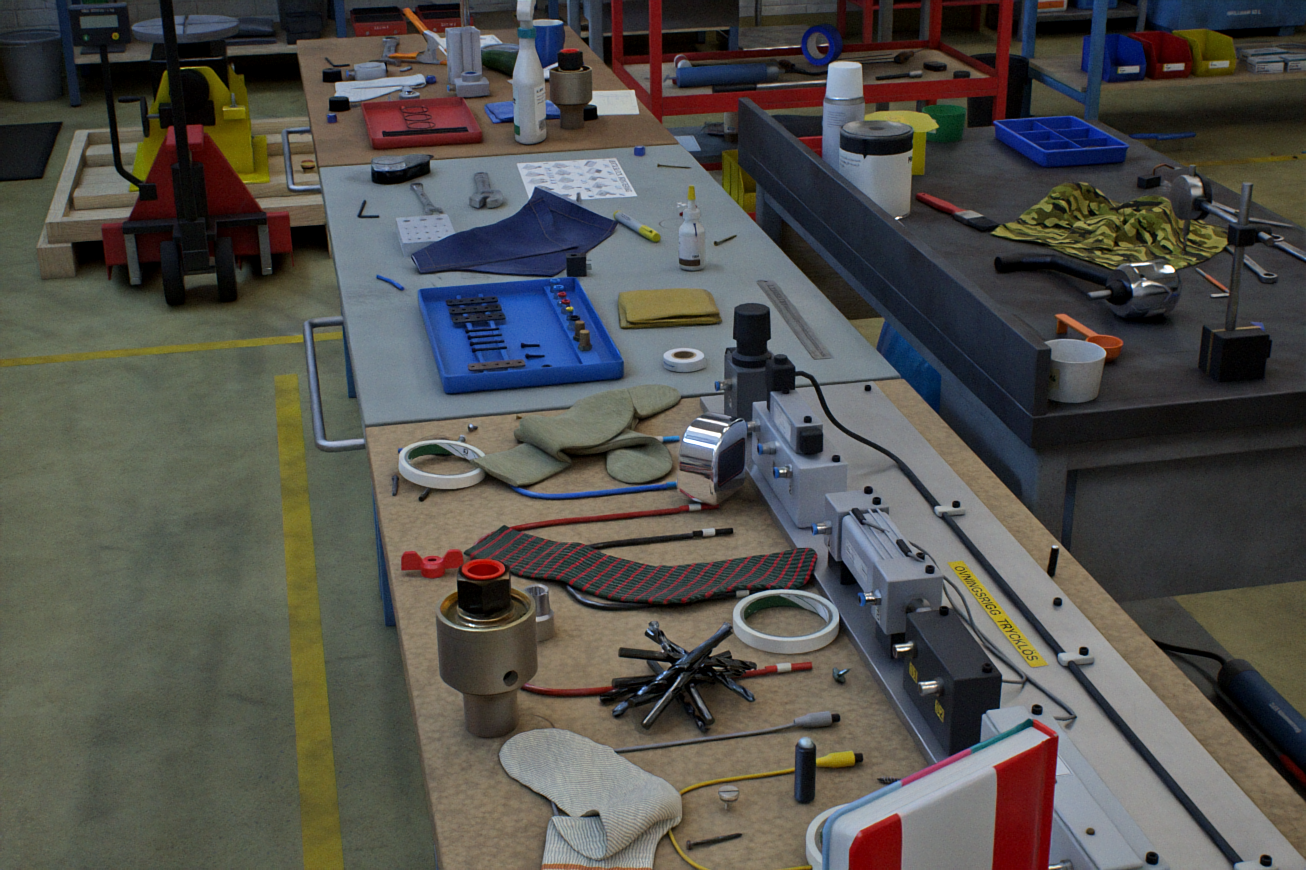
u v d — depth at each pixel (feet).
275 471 13.509
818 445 5.818
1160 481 7.157
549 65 12.672
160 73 18.863
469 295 8.091
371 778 9.757
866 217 8.278
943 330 7.434
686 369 7.253
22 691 10.641
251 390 15.035
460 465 6.445
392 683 10.666
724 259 8.627
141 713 10.398
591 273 8.457
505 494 6.214
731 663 4.952
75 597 11.713
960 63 18.019
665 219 9.262
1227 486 7.232
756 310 6.447
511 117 11.264
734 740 4.776
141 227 17.061
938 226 8.853
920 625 4.782
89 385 15.192
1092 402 6.734
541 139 10.773
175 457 13.776
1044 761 3.545
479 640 4.619
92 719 10.346
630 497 6.178
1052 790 3.587
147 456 13.801
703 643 4.882
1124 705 4.835
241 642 11.141
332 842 9.227
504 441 6.639
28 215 19.980
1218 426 6.800
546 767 4.642
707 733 4.809
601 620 5.386
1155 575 7.327
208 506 12.960
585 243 8.866
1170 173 9.700
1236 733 4.774
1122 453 6.895
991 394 6.983
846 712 4.896
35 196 20.702
